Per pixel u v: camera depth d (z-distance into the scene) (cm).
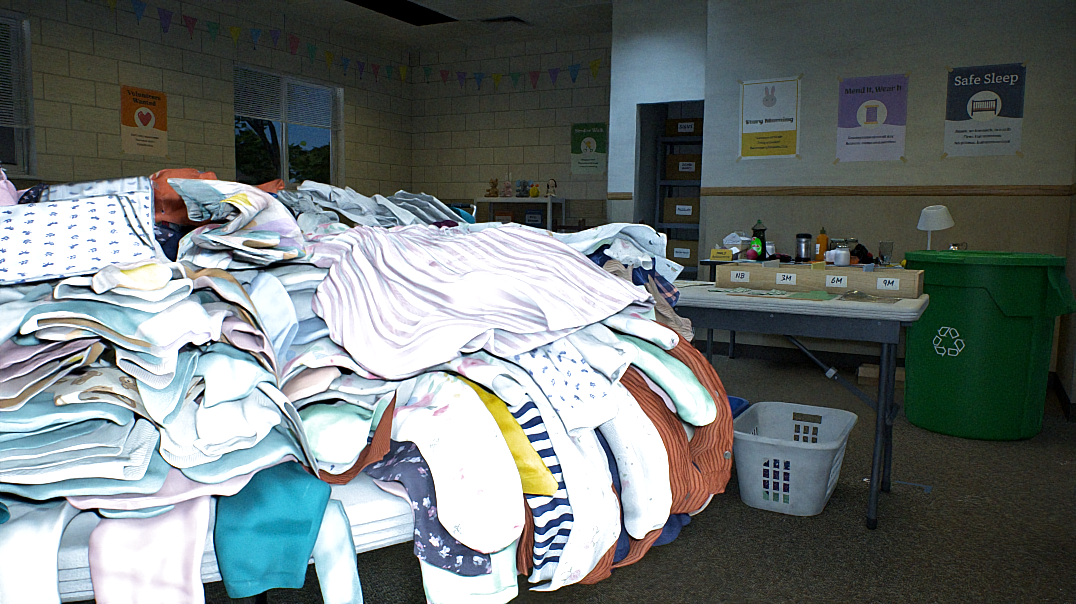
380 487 71.8
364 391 77.1
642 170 779.6
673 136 792.3
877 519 267.8
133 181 74.8
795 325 261.9
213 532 60.3
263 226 74.8
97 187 73.4
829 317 256.5
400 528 69.6
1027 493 296.7
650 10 706.1
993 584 220.3
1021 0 486.5
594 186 877.9
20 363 57.0
